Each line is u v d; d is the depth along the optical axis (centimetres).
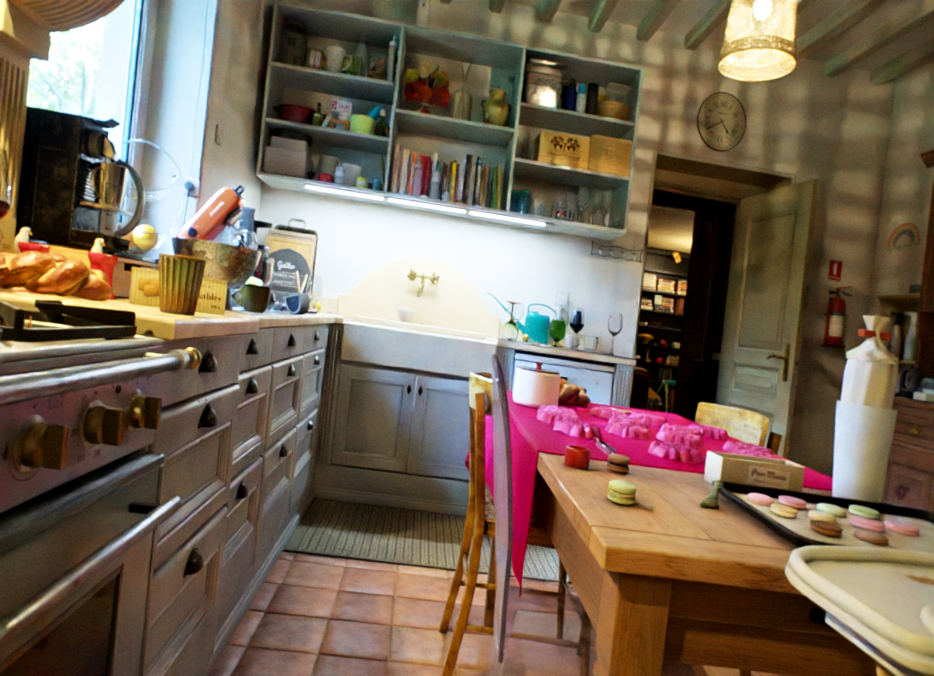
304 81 379.3
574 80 386.4
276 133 365.6
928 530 98.7
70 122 143.9
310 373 287.9
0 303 77.3
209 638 149.5
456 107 404.1
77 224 146.9
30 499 70.3
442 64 402.8
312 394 303.3
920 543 89.6
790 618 78.9
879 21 366.5
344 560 262.3
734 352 442.0
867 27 374.4
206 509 137.1
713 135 416.3
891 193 420.3
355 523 307.8
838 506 107.3
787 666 81.6
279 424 228.5
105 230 163.1
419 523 322.0
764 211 424.4
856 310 429.4
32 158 143.4
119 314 96.2
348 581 242.6
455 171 377.8
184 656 132.4
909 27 354.6
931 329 347.7
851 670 82.0
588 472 109.1
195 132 292.0
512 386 348.9
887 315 399.2
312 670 180.8
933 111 392.2
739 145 420.1
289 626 202.6
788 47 212.1
